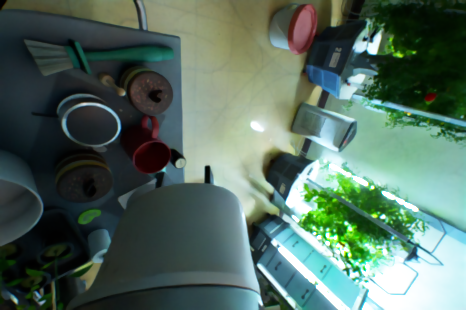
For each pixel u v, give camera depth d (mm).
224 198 102
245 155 2162
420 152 2091
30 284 404
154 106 369
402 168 2248
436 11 1178
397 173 2297
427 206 2171
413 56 1264
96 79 350
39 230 405
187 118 1421
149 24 994
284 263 2772
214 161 1857
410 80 1349
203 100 1438
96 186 368
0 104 290
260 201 3070
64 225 434
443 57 1222
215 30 1241
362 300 2348
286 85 2047
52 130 344
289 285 2672
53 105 329
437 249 2210
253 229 3472
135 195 499
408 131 2119
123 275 69
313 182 2064
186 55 1194
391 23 1282
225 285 63
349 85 1838
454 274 2153
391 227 1697
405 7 1250
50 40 292
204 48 1250
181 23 1090
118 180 471
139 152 467
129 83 325
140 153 471
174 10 1038
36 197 288
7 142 314
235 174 2211
